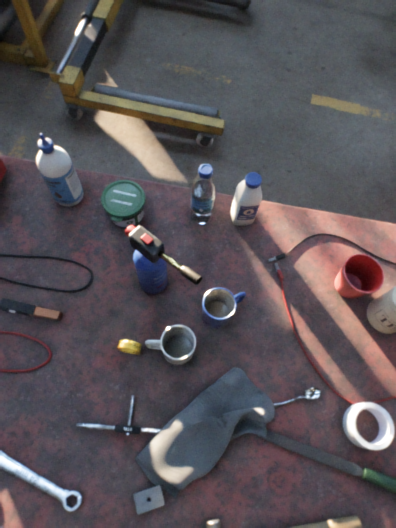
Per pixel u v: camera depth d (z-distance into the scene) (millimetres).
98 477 830
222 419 837
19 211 1070
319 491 845
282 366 947
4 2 2459
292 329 985
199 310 990
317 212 1128
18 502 803
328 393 928
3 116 2305
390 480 840
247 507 825
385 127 2455
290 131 2394
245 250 1065
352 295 982
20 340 933
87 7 2337
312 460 868
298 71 2607
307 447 870
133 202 1004
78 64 2140
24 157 2198
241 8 2816
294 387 929
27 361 915
